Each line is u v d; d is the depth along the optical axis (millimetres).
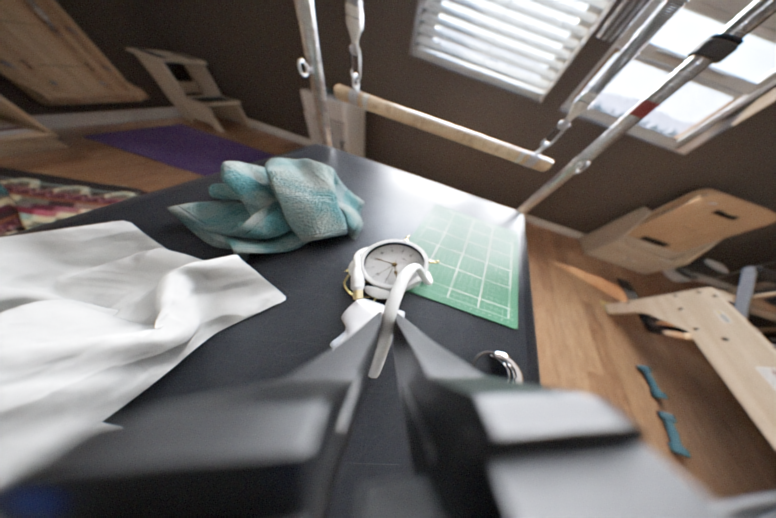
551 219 1692
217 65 1341
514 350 230
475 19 907
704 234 1298
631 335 1118
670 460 728
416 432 52
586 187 1373
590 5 820
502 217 449
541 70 987
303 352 177
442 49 1008
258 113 1577
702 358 1134
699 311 850
